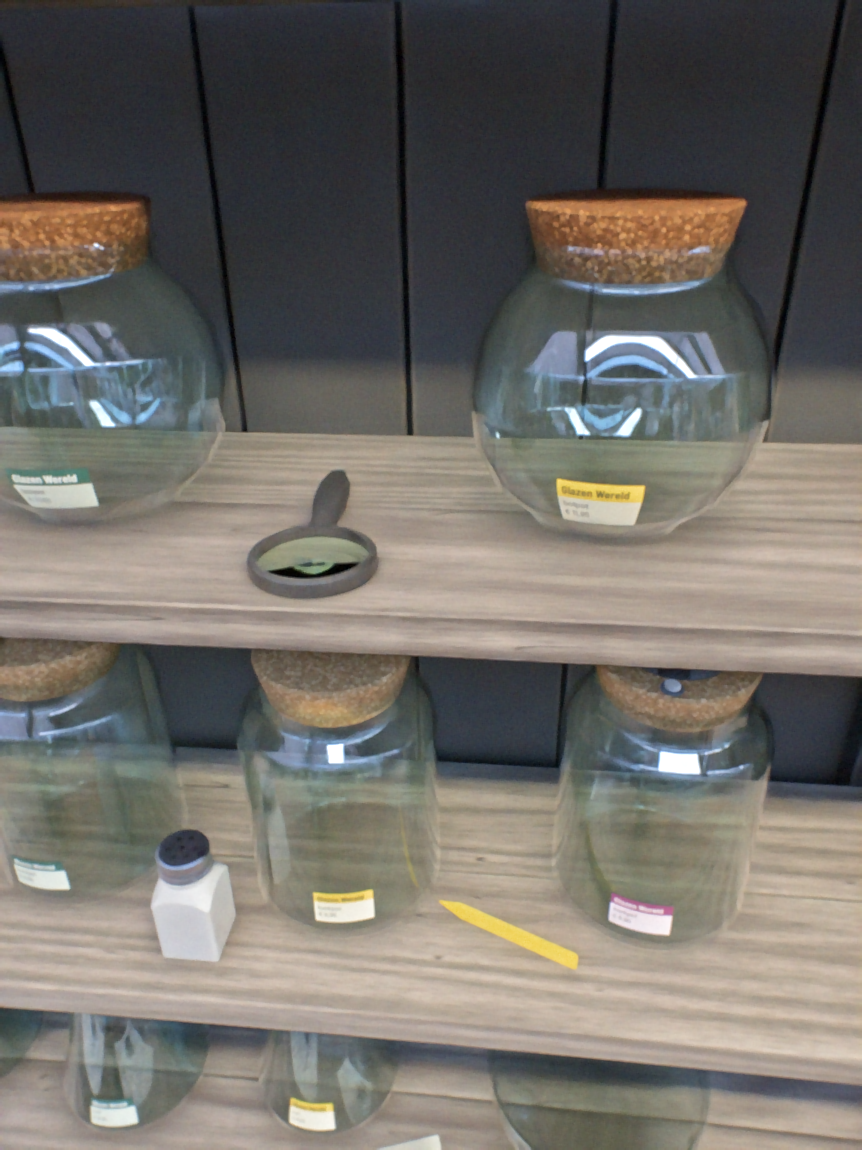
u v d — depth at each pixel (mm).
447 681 872
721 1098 937
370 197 662
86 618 490
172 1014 659
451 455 669
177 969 670
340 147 648
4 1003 674
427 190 656
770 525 553
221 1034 1008
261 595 486
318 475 638
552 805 815
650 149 628
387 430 750
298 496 605
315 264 690
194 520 574
